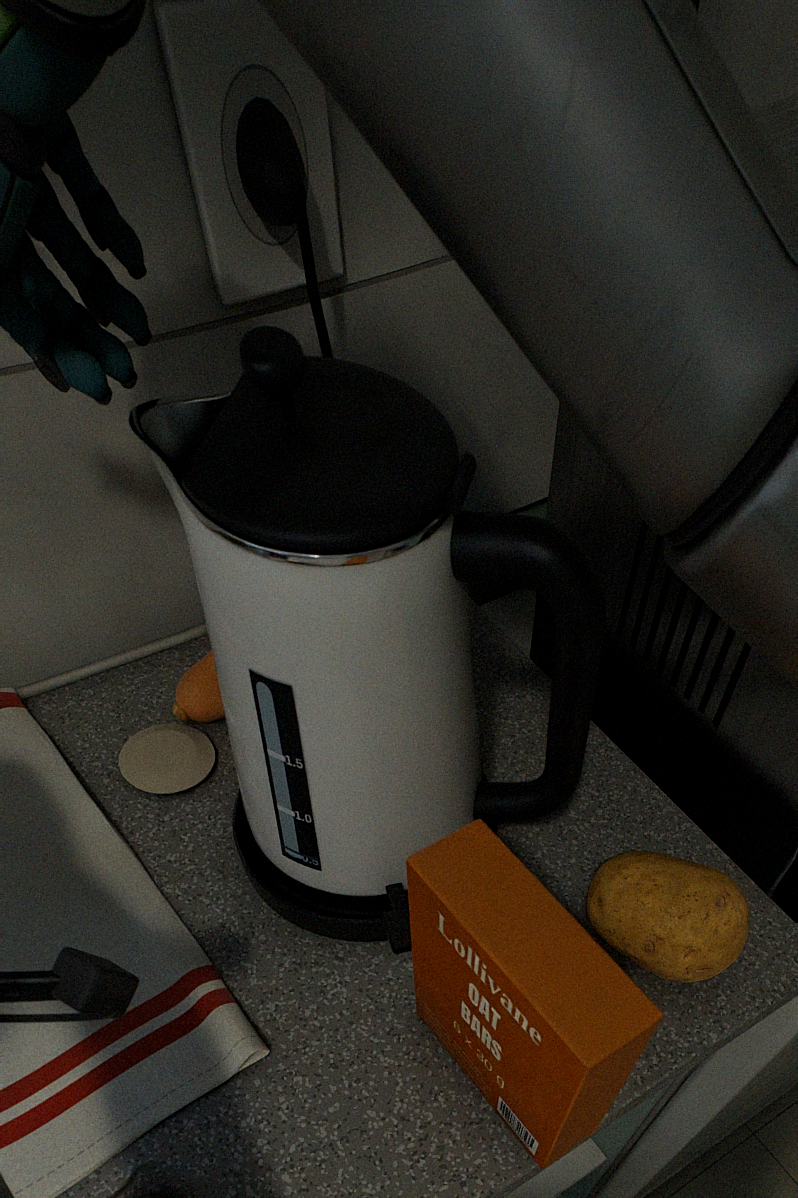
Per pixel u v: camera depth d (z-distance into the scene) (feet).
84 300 1.116
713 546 0.818
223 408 0.967
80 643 1.707
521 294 0.705
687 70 0.625
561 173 0.637
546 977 0.957
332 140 1.376
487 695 1.814
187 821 1.606
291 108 1.301
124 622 1.726
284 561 0.908
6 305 1.054
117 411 1.452
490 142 0.631
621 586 1.673
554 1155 1.292
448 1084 1.391
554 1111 1.098
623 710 1.876
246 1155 1.314
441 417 0.989
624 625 1.725
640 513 0.859
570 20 0.594
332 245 1.444
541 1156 1.286
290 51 1.262
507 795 1.393
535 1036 0.991
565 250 0.668
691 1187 4.436
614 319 0.695
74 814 1.577
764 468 0.771
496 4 0.586
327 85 0.659
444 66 0.608
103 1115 1.318
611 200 0.645
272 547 0.900
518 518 0.977
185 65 1.211
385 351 1.636
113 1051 1.370
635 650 1.736
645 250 0.663
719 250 0.669
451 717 1.189
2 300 1.051
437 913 1.037
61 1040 1.373
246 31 1.223
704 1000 1.497
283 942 1.496
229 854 1.577
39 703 1.715
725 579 0.846
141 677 1.769
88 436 1.455
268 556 0.908
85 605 1.656
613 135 0.626
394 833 1.298
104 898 1.503
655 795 1.714
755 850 1.750
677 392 0.726
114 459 1.500
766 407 0.728
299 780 1.193
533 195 0.648
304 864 1.366
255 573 0.933
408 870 1.037
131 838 1.579
